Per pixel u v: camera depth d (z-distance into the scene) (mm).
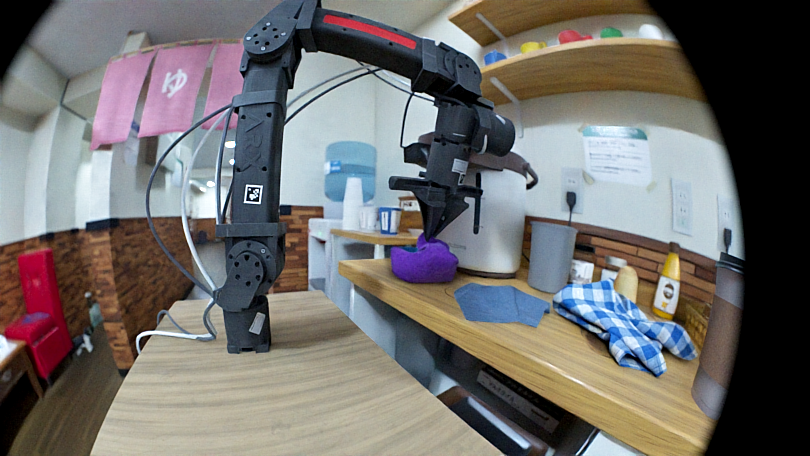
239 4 642
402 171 1081
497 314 229
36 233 521
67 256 899
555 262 294
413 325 642
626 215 257
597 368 105
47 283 589
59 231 764
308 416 173
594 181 329
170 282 1904
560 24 208
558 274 294
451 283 365
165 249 194
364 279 411
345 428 163
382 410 184
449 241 445
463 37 564
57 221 730
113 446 78
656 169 140
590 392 90
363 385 218
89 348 981
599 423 75
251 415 164
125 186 939
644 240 210
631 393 62
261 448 133
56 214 705
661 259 165
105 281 827
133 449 87
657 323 86
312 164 1162
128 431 99
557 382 119
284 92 218
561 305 221
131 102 651
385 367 249
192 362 217
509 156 337
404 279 353
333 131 1165
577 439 131
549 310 224
